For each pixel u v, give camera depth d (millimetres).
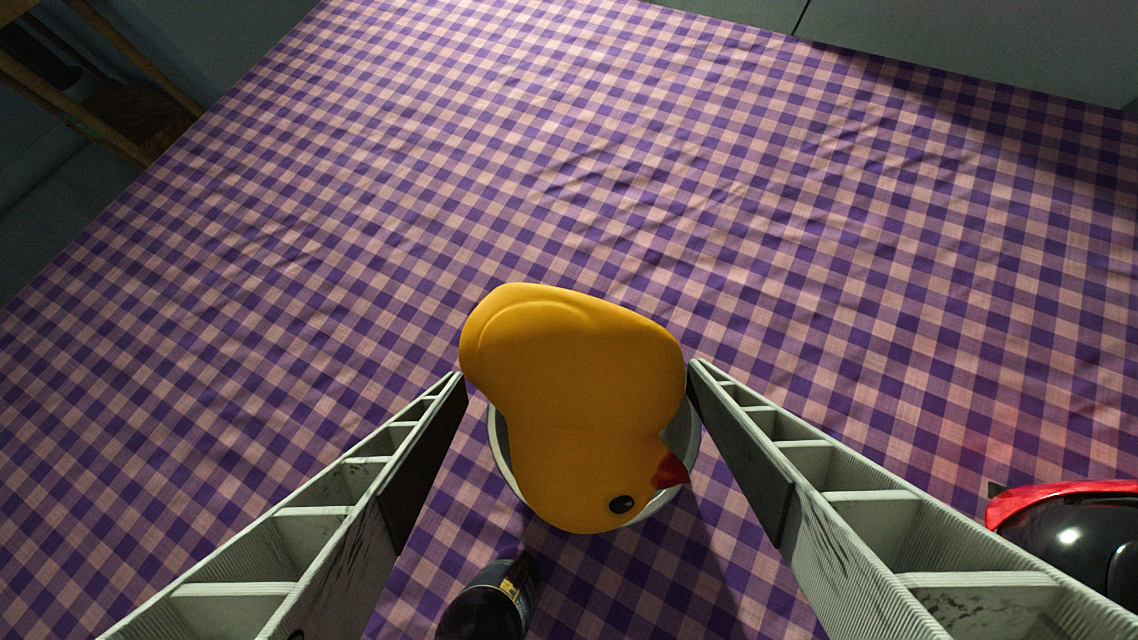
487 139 499
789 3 562
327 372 404
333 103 548
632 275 413
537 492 103
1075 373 341
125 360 430
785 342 373
